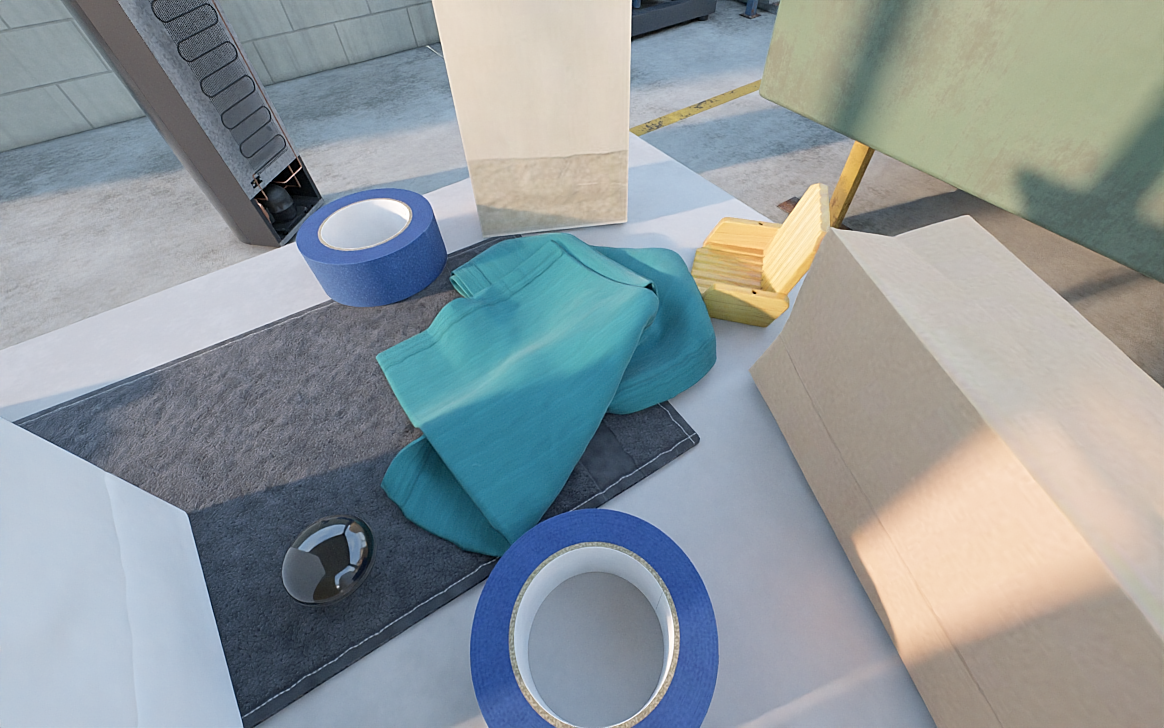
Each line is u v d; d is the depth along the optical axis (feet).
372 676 0.856
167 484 1.077
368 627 0.893
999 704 0.664
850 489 0.909
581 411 1.068
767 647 0.874
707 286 1.430
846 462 0.910
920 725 0.802
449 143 7.002
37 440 0.752
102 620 0.664
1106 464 0.595
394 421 1.170
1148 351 4.426
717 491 1.060
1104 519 0.551
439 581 0.941
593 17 1.216
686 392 1.225
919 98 3.700
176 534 0.947
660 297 1.326
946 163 3.757
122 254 5.532
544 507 0.984
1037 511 0.585
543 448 1.030
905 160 3.996
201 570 0.956
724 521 1.018
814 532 1.001
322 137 7.172
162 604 0.785
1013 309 0.782
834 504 0.962
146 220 5.937
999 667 0.655
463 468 1.000
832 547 0.982
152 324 1.402
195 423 1.175
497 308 1.355
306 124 7.436
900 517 0.793
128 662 0.665
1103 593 0.527
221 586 0.942
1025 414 0.641
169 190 6.346
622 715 0.816
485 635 0.755
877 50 3.781
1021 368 0.688
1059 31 2.930
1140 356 4.391
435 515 1.008
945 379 0.694
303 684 0.840
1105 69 2.850
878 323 0.809
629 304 1.192
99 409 1.205
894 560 0.820
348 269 1.301
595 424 1.070
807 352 1.011
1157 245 3.018
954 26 3.327
